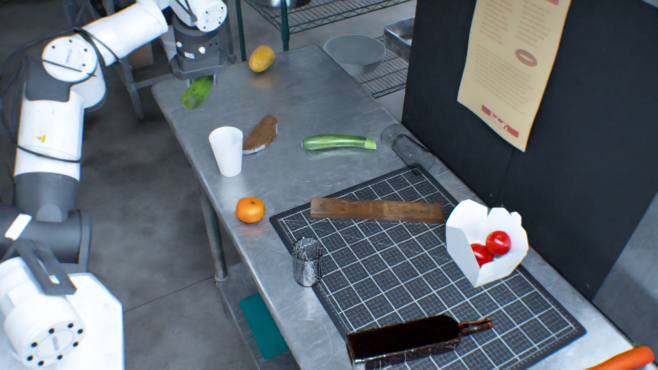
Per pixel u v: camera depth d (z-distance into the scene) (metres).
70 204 0.819
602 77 1.041
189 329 2.109
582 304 1.150
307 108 1.659
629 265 1.127
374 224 1.306
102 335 0.691
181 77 1.143
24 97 0.845
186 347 2.052
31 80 0.829
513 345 1.073
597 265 1.206
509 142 1.303
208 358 2.020
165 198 2.635
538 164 1.270
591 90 1.073
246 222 1.308
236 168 1.412
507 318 1.118
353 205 1.336
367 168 1.460
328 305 1.135
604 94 1.049
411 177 1.431
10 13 4.042
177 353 2.033
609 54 1.011
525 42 1.176
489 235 1.156
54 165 0.811
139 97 3.263
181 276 2.294
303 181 1.418
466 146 1.498
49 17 4.004
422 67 1.566
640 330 1.156
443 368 1.035
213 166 1.456
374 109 1.661
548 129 1.207
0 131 3.001
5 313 0.576
